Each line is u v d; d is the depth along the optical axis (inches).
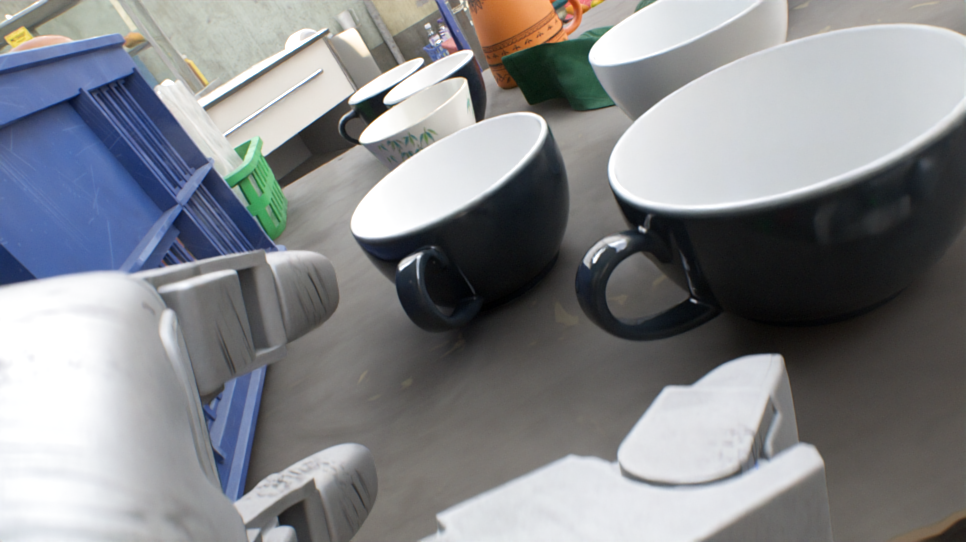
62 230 9.72
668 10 13.46
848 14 14.12
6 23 91.58
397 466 9.02
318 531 5.90
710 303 7.49
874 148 8.35
